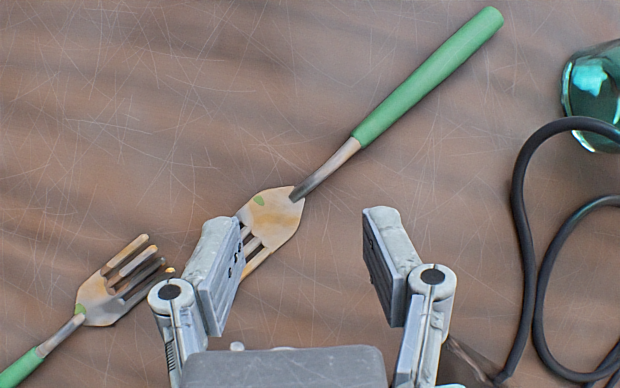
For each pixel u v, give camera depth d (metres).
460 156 0.225
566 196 0.233
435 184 0.225
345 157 0.207
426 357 0.115
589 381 0.239
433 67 0.206
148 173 0.212
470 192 0.227
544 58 0.223
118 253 0.215
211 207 0.217
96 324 0.214
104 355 0.220
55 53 0.200
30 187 0.207
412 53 0.217
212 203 0.216
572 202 0.234
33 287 0.212
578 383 0.251
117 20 0.202
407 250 0.150
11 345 0.214
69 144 0.207
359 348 0.069
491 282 0.234
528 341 0.242
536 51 0.222
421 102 0.220
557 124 0.192
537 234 0.234
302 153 0.218
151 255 0.210
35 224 0.209
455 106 0.221
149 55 0.206
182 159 0.213
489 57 0.220
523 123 0.226
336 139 0.218
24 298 0.212
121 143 0.209
